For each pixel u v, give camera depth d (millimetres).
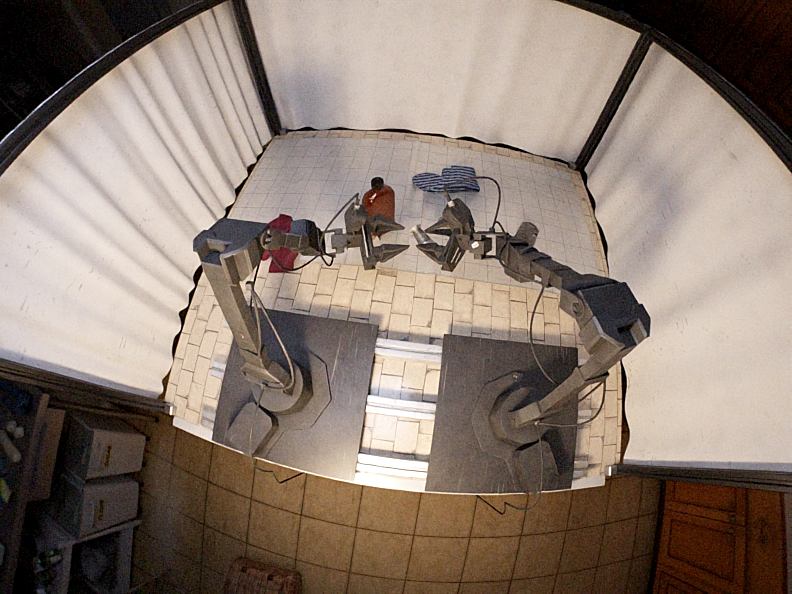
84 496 738
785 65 511
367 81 894
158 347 673
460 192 966
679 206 506
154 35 349
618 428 648
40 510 635
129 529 990
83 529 676
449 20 644
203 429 655
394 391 713
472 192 966
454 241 625
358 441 621
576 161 1028
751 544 480
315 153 1056
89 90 296
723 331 370
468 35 676
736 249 347
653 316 630
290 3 604
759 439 241
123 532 971
